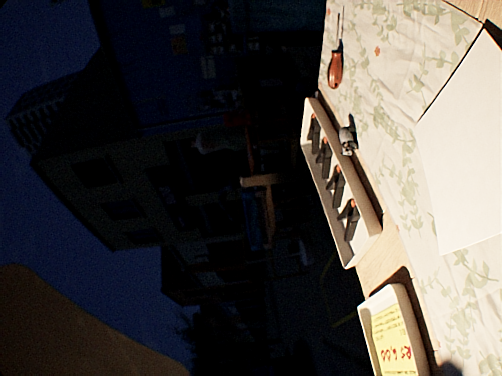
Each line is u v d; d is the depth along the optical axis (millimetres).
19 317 51
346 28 389
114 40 4630
